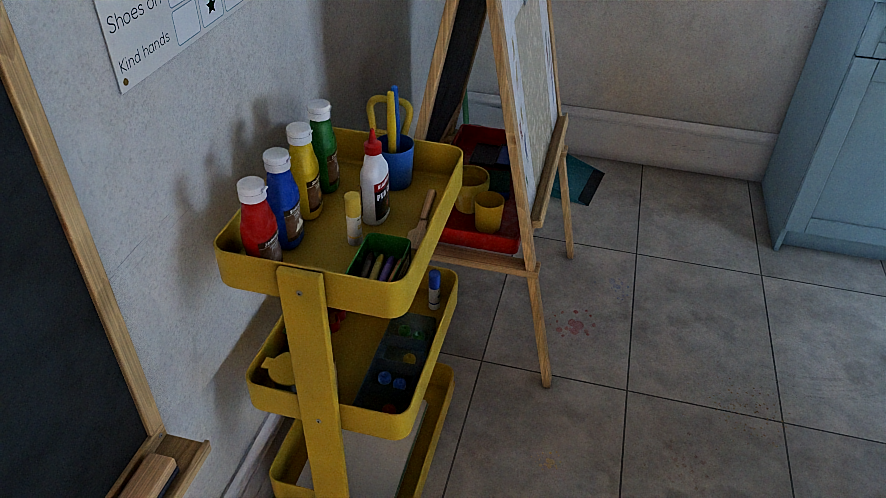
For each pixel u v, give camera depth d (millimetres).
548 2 1807
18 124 729
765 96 2512
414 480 1521
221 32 1098
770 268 2296
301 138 1134
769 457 1731
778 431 1791
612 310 2122
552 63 1905
